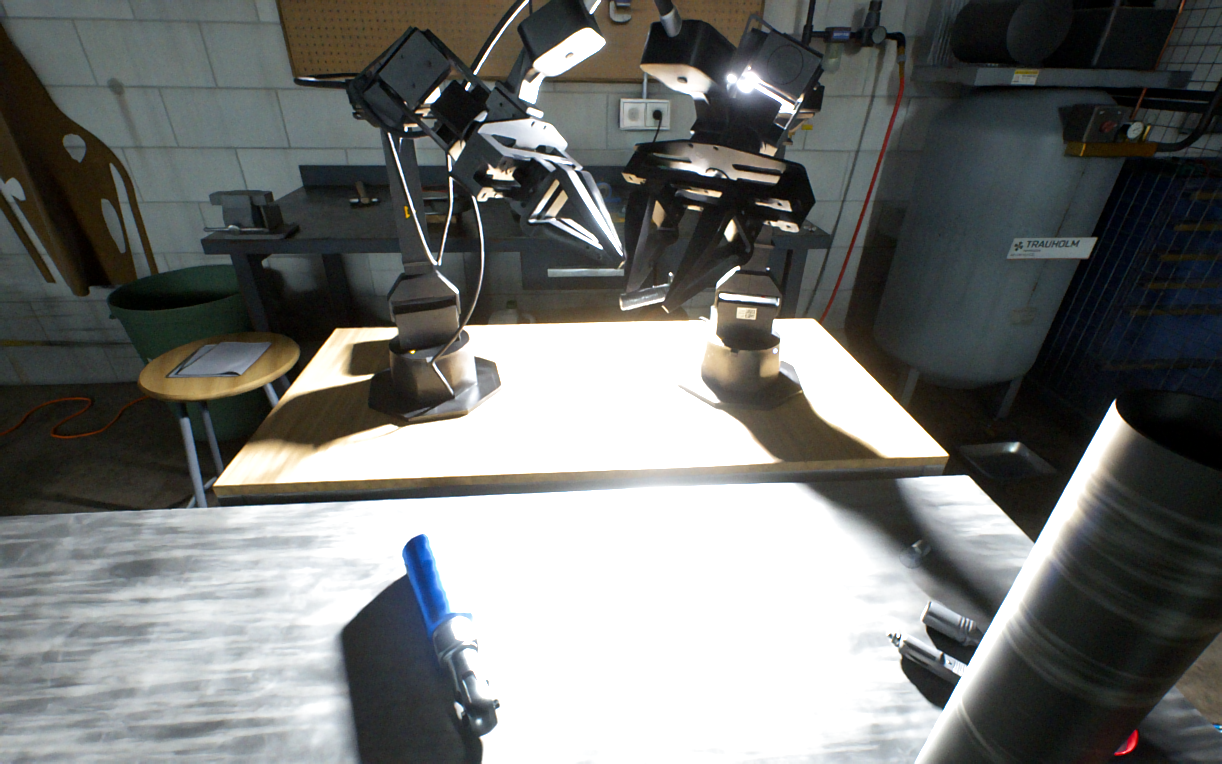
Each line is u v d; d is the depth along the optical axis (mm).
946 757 241
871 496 720
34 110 2013
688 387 915
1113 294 2230
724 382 902
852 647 535
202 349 1461
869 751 455
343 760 443
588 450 778
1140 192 2116
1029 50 1729
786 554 634
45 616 550
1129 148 1710
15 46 1939
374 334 1087
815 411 874
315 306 2487
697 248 387
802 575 608
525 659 519
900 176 2409
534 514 683
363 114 716
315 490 719
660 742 458
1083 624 178
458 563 615
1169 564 157
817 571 614
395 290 816
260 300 1713
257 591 579
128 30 1942
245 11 1942
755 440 805
